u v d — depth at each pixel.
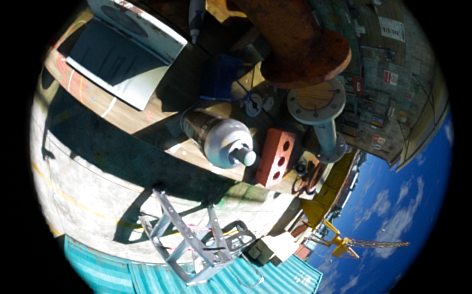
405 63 0.562
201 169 1.203
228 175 0.382
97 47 0.088
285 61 0.220
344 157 3.179
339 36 0.168
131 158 0.777
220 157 0.140
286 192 0.698
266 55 0.219
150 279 0.758
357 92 1.644
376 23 0.554
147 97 0.192
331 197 2.962
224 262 0.601
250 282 1.614
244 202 1.796
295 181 0.724
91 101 0.122
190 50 0.215
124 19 0.072
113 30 0.095
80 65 0.074
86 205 0.483
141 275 0.726
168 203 0.857
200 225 1.424
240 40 0.247
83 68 0.083
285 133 0.389
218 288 1.231
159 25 0.089
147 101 0.195
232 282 1.507
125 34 0.115
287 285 1.668
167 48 0.137
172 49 0.136
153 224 1.012
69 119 0.333
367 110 2.183
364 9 0.523
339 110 0.275
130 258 0.828
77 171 0.432
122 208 0.769
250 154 0.132
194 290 1.001
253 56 0.225
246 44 0.205
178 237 1.262
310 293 1.332
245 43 0.212
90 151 0.523
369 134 2.753
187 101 0.250
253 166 0.436
